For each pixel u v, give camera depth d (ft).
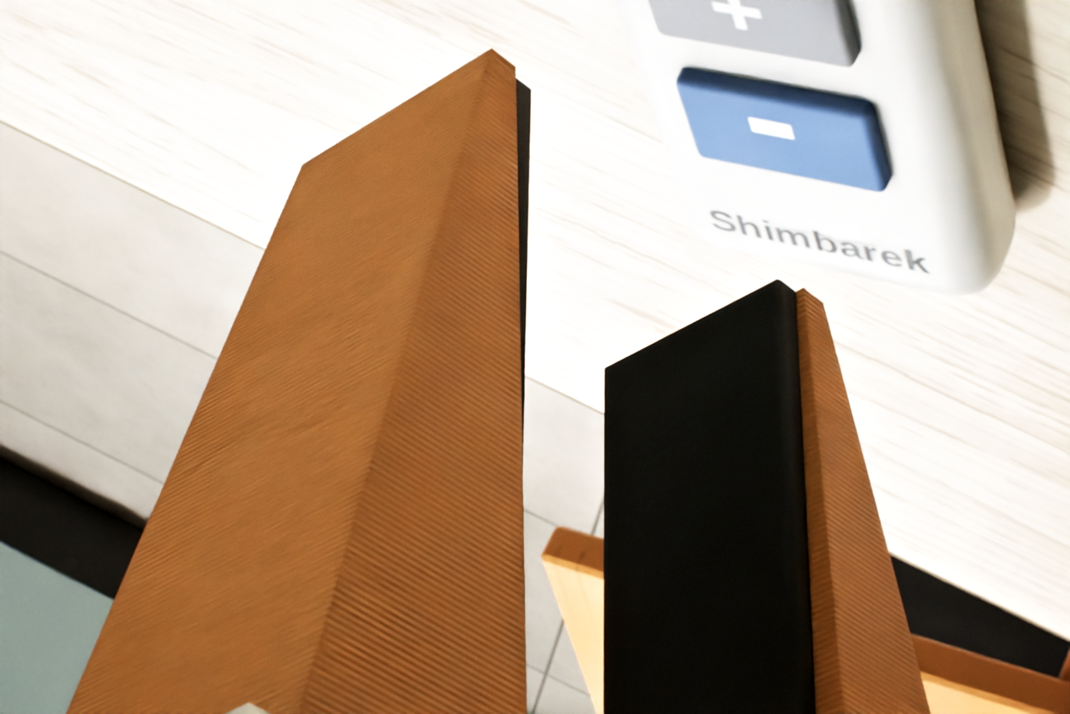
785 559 0.511
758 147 1.313
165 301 7.622
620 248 1.581
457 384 0.444
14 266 7.875
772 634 0.505
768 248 1.397
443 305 0.451
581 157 1.524
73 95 1.721
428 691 0.404
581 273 1.622
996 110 1.330
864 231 1.347
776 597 0.508
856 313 1.527
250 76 1.610
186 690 0.408
